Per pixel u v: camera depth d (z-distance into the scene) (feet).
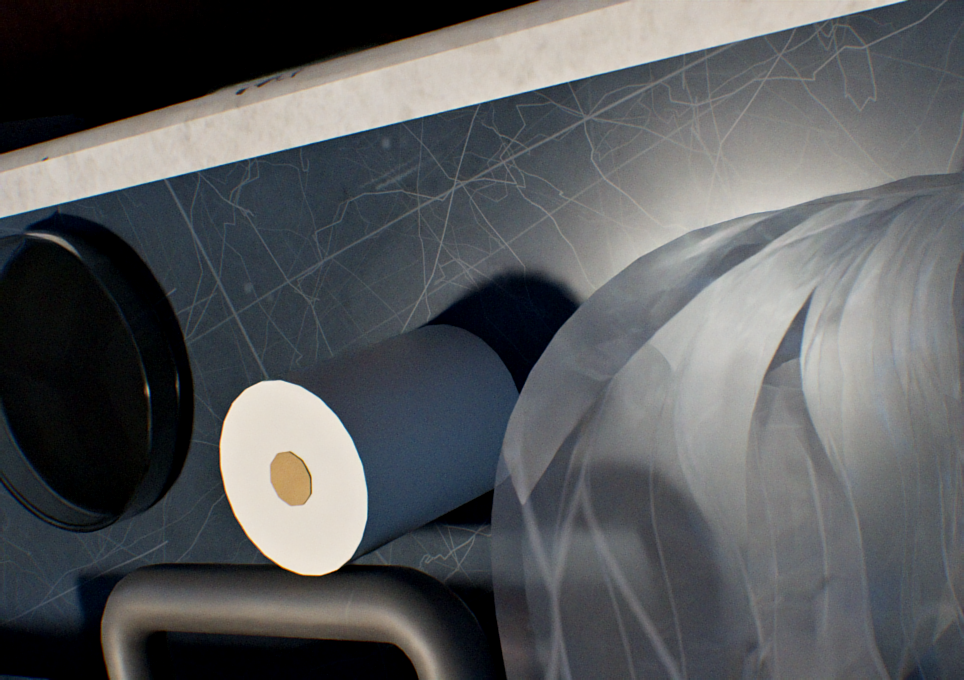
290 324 1.242
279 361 1.260
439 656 0.951
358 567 1.008
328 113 1.164
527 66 1.043
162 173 1.294
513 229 1.082
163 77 5.348
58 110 5.740
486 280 1.108
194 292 1.304
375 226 1.161
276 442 1.009
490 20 1.068
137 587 1.128
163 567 1.131
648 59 0.985
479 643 0.961
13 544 1.563
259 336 1.268
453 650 0.951
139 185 1.316
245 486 1.038
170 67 5.315
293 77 1.190
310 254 1.210
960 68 0.864
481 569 1.176
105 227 1.357
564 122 1.035
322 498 0.994
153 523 1.413
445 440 1.037
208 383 1.321
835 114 0.916
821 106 0.920
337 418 0.969
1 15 5.816
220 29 5.125
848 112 0.911
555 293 1.073
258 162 1.222
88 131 1.368
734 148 0.962
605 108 1.013
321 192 1.187
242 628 1.064
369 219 1.163
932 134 0.883
